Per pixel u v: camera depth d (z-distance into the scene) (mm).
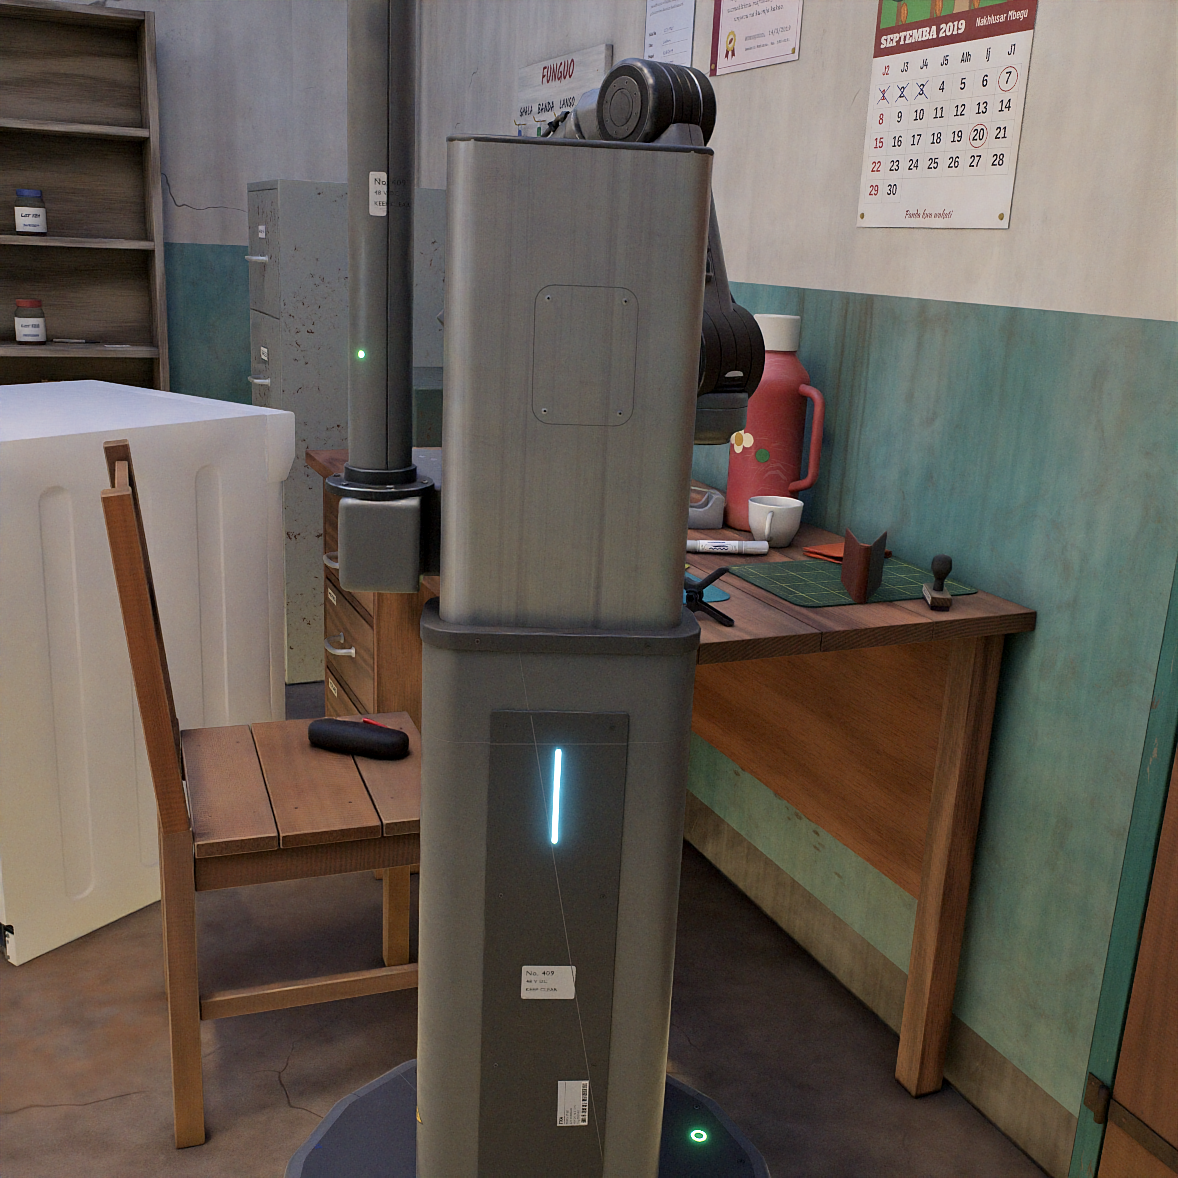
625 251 937
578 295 944
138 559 1473
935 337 1820
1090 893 1618
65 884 2141
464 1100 1109
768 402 1990
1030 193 1632
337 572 2554
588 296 944
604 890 1060
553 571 1000
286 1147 1709
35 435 1957
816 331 2089
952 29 1742
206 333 3908
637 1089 1117
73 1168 1653
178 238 3805
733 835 2456
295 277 3168
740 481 2041
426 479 1058
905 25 1831
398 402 1013
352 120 958
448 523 993
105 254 3727
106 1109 1766
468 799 1032
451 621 1011
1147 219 1467
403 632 2314
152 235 3585
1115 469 1535
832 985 2150
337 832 1649
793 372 1988
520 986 1079
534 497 983
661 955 1087
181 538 2202
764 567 1819
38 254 3656
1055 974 1684
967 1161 1745
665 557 1003
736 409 1180
